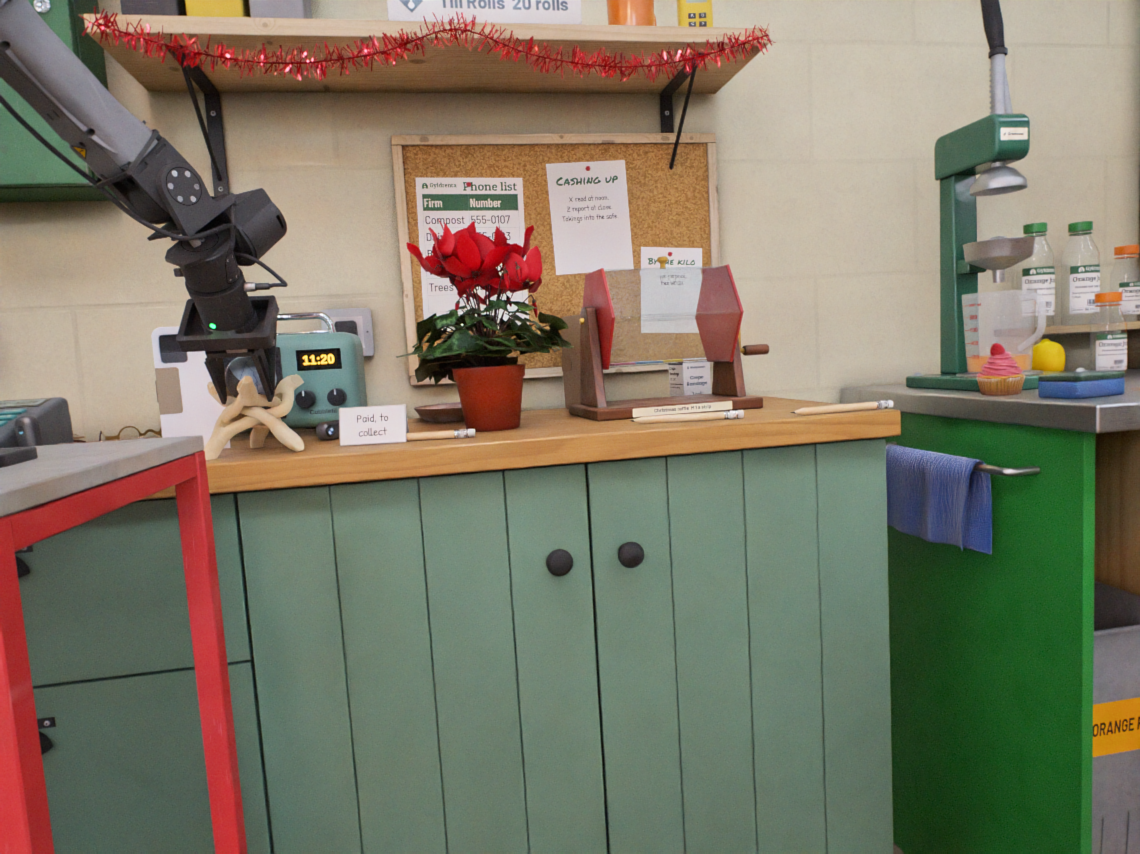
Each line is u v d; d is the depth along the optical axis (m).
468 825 1.006
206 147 1.317
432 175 1.375
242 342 0.877
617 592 1.017
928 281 1.592
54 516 0.524
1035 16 1.586
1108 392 1.071
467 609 0.981
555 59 1.142
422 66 1.250
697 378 1.380
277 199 1.345
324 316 1.211
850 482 1.067
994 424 1.173
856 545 1.077
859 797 1.113
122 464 0.625
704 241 1.479
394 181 1.360
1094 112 1.630
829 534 1.067
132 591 0.905
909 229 1.574
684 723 1.051
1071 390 1.061
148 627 0.912
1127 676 1.168
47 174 1.168
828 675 1.086
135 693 0.915
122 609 0.904
